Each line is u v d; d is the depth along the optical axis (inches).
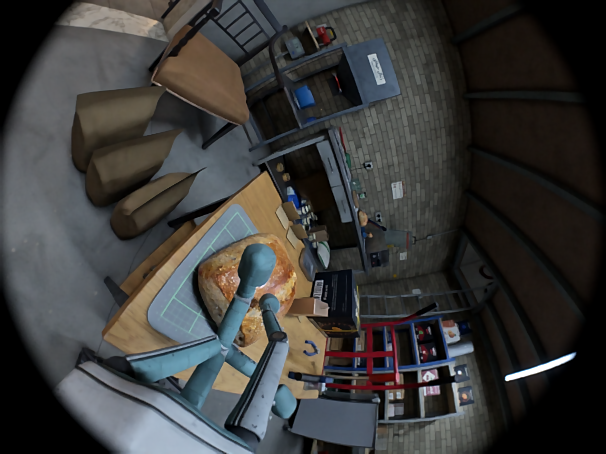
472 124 47.21
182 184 18.84
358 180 72.03
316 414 34.18
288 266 10.53
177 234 22.35
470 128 48.85
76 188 11.81
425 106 51.51
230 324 3.63
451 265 90.44
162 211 17.34
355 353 27.41
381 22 36.81
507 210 37.85
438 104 49.08
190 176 18.72
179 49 13.82
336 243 103.43
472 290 67.76
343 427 27.20
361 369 58.95
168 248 20.34
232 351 3.49
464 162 57.83
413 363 58.02
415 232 86.00
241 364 3.43
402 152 65.21
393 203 79.87
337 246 104.69
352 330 19.23
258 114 69.87
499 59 18.72
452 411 24.48
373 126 62.60
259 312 7.71
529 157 22.96
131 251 19.28
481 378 30.40
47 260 6.56
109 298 13.61
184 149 33.36
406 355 64.37
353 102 54.44
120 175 12.49
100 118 9.09
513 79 17.92
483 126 40.84
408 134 60.21
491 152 40.46
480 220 57.63
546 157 16.48
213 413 18.01
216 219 10.68
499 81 23.48
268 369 2.51
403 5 29.40
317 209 87.69
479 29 17.24
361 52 35.11
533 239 24.79
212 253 9.55
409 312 86.28
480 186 53.87
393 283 110.94
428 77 44.41
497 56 18.74
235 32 36.90
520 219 31.03
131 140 11.00
